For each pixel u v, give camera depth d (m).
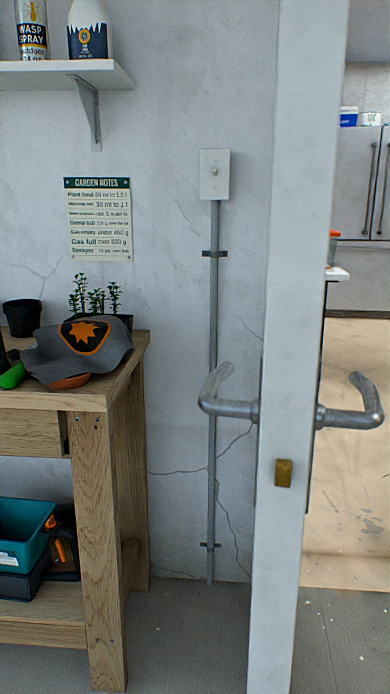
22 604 1.193
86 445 0.988
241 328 1.287
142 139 1.159
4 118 1.170
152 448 1.426
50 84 1.075
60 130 1.168
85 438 0.983
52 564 1.313
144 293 1.279
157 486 1.467
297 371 0.351
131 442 1.344
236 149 1.148
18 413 0.959
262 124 1.127
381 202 4.439
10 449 0.987
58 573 1.236
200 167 1.121
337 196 4.453
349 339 4.141
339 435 2.500
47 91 1.143
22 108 1.159
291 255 0.327
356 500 1.971
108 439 0.979
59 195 1.217
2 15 1.100
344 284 4.701
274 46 1.075
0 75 0.994
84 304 1.302
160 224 1.219
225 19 1.066
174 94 1.122
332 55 0.286
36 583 1.223
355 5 3.387
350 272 4.660
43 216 1.237
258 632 0.436
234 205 1.189
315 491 2.030
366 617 1.428
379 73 4.836
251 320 1.278
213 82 1.107
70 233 1.241
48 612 1.170
